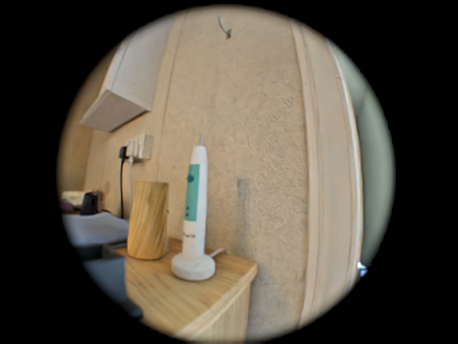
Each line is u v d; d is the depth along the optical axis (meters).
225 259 0.240
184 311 0.117
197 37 0.470
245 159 0.309
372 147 2.014
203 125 0.386
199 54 0.444
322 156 0.217
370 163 2.150
